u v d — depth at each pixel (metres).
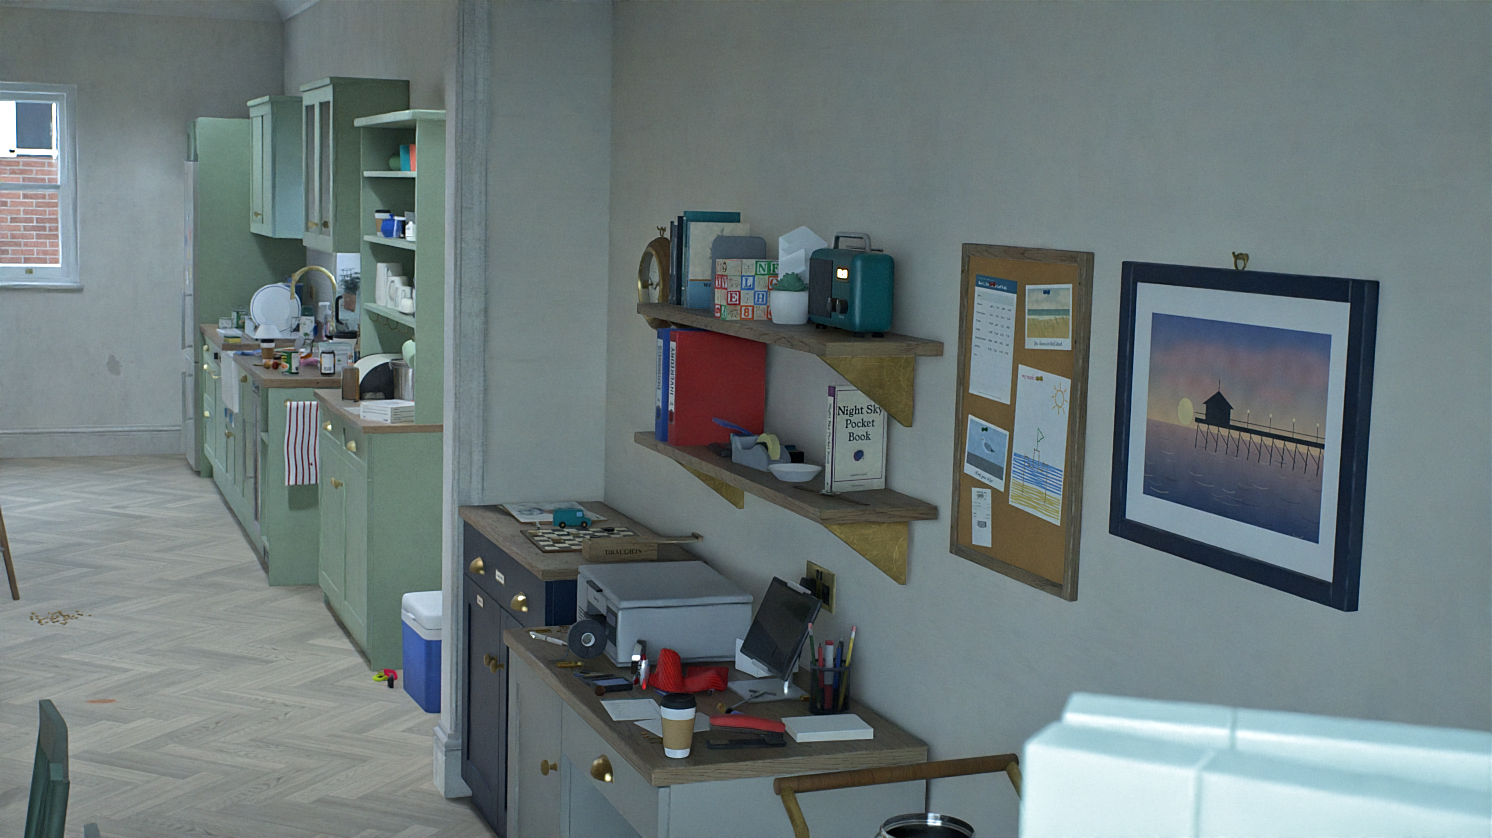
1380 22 2.332
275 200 10.048
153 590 8.041
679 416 4.135
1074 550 3.011
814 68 3.993
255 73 11.922
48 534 9.222
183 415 11.050
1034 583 3.119
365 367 7.561
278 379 8.072
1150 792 0.472
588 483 5.482
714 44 4.564
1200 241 2.696
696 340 4.130
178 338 11.951
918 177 3.539
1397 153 2.307
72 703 6.293
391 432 6.709
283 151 10.032
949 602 3.450
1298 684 2.504
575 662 3.972
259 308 10.174
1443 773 0.488
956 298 3.403
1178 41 2.738
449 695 5.418
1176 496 2.744
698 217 4.196
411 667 6.448
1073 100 3.014
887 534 3.532
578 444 5.457
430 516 6.808
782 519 4.205
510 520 5.089
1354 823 0.449
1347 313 2.382
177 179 11.832
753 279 3.837
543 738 4.078
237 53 11.869
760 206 4.298
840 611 3.914
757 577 4.356
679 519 4.869
